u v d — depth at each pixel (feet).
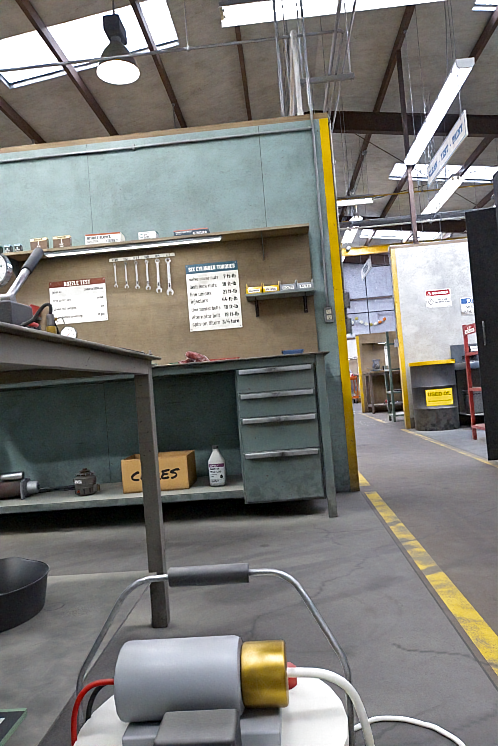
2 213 13.134
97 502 10.600
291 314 12.570
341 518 10.091
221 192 12.817
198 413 12.710
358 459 17.342
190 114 31.311
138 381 6.060
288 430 10.344
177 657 2.049
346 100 32.569
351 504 11.160
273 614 6.091
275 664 2.022
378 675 4.671
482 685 4.399
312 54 28.156
